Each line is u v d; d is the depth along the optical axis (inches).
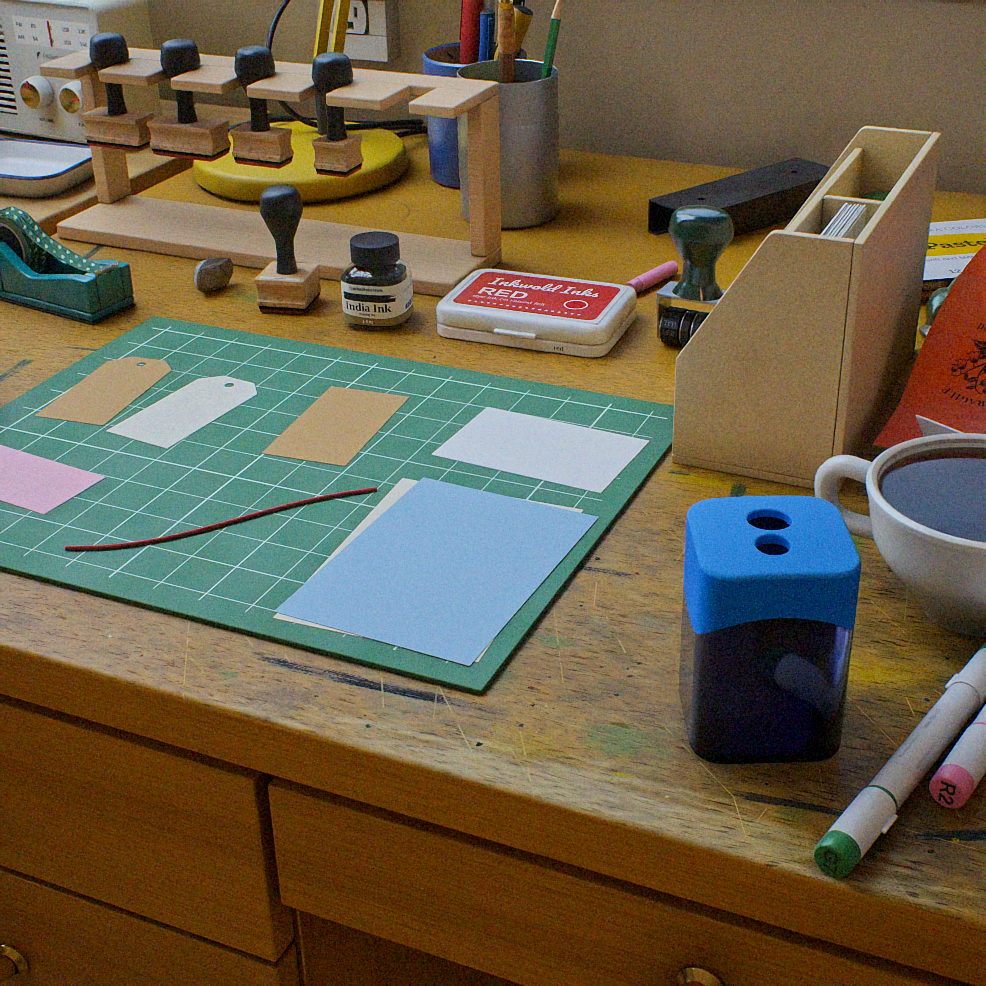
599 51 51.79
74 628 26.94
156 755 26.71
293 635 26.40
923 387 32.29
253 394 35.03
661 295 36.53
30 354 37.66
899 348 34.53
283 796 25.76
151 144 43.36
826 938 21.54
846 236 29.95
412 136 53.96
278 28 56.66
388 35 53.92
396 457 32.17
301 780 24.77
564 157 51.34
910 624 26.50
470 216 41.25
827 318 29.01
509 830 23.26
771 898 21.63
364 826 25.23
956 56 46.99
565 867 23.92
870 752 23.47
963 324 32.75
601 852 22.64
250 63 40.78
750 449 31.00
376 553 28.70
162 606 27.29
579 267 42.16
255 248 42.69
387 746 23.85
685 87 51.08
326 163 41.22
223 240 43.33
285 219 38.45
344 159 40.98
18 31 52.46
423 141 53.38
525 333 36.99
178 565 28.52
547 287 38.62
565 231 44.80
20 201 48.39
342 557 28.60
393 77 40.90
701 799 22.59
